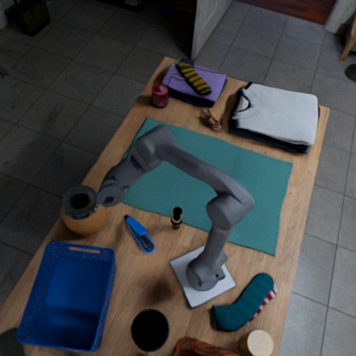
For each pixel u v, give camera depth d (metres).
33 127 2.436
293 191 1.213
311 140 1.250
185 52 2.975
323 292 1.926
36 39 2.952
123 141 1.288
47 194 2.156
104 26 3.104
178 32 3.121
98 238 1.077
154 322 0.929
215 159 1.263
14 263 1.912
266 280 1.017
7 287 1.841
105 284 0.996
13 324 0.931
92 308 0.958
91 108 2.564
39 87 2.648
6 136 2.379
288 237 1.117
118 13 3.223
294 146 1.270
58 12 3.176
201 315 0.972
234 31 3.178
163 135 0.703
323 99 2.762
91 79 2.729
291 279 1.043
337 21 3.164
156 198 1.161
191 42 3.054
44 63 2.796
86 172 2.260
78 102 2.588
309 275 1.974
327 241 2.096
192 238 1.095
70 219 0.962
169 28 3.145
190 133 1.321
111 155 1.250
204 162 0.626
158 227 1.109
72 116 2.511
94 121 2.498
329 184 2.322
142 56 2.914
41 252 1.042
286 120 1.316
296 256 1.083
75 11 3.200
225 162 1.259
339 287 1.947
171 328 0.949
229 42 3.087
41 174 2.231
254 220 1.138
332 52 3.096
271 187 1.212
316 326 1.827
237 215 0.602
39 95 2.604
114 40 3.006
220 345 0.933
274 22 3.292
